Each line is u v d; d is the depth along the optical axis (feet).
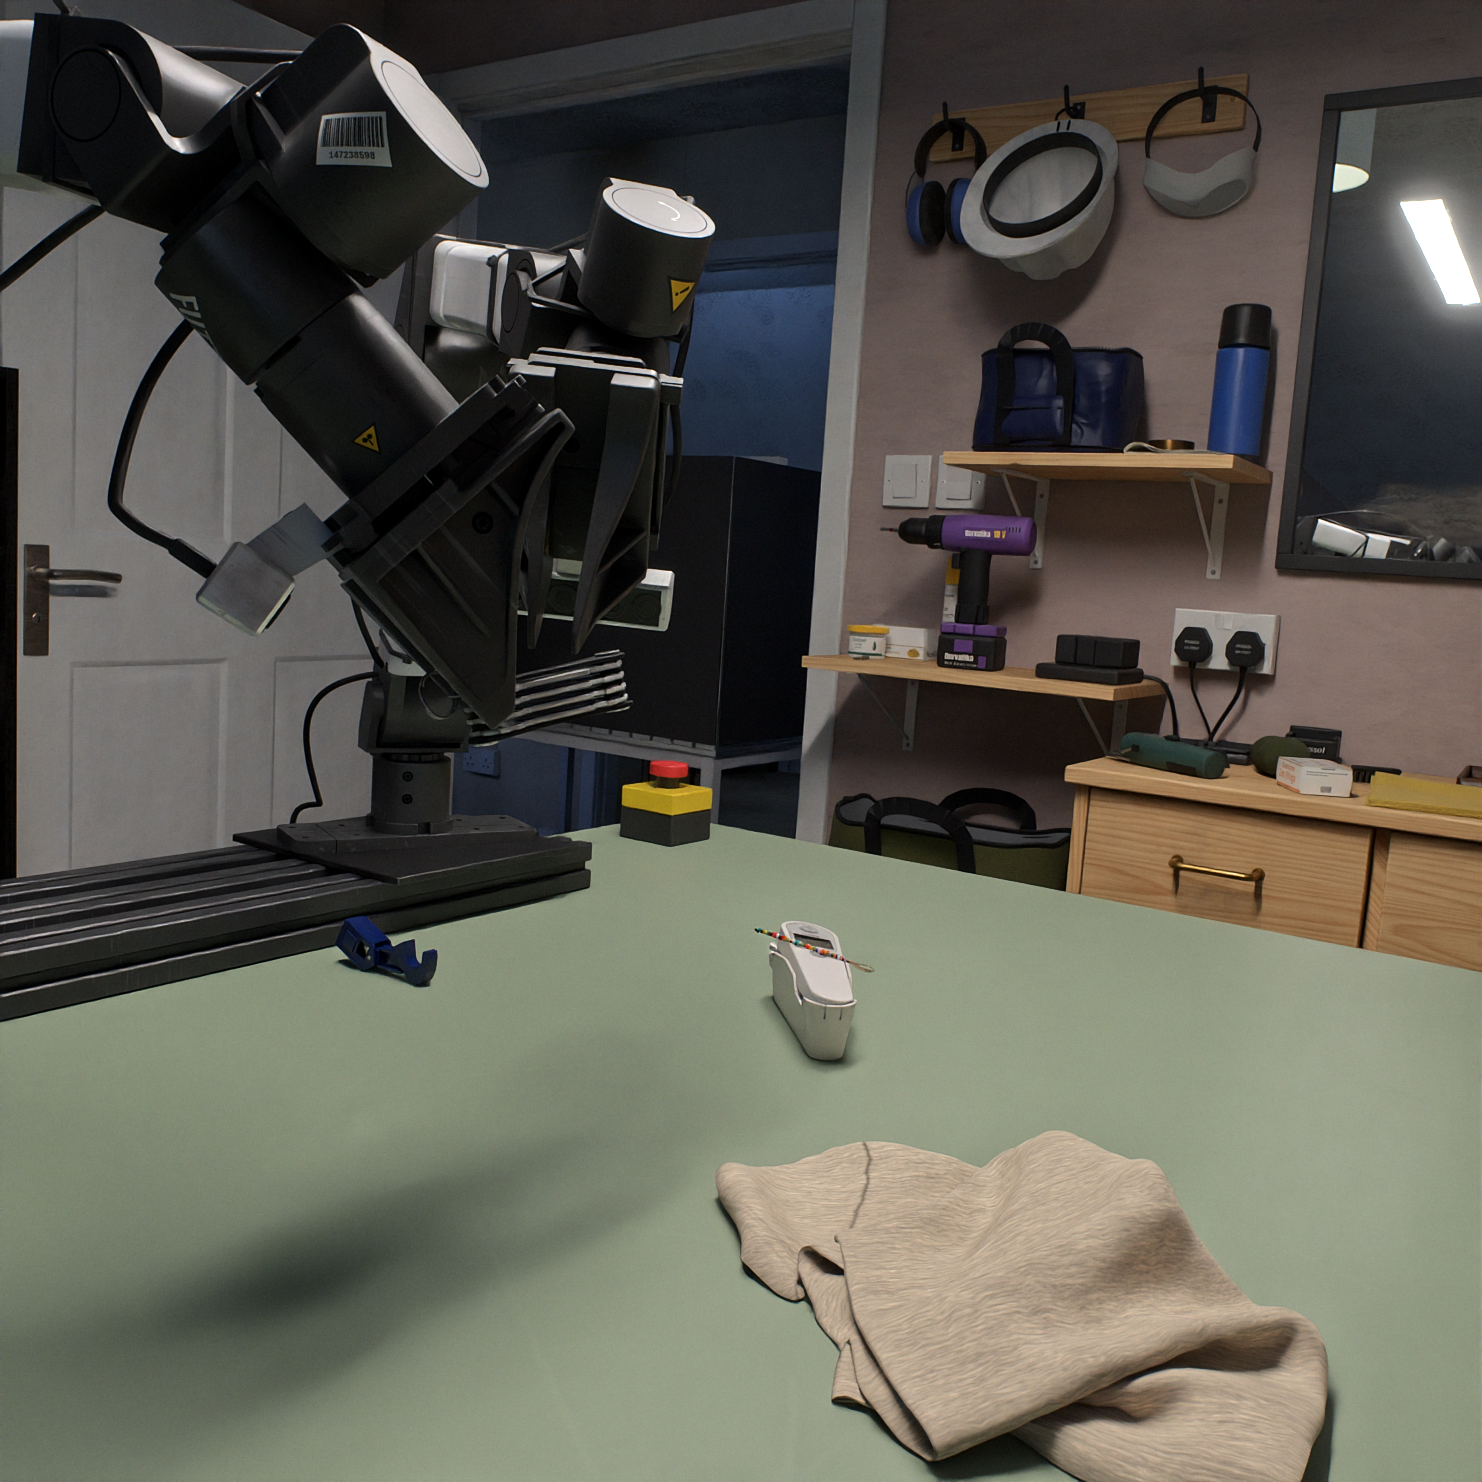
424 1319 1.677
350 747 9.143
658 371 2.334
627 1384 1.572
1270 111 6.490
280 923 3.077
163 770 7.939
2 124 1.678
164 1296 1.687
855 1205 2.028
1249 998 3.277
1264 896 5.348
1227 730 6.786
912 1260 1.806
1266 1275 1.925
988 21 7.221
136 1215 1.882
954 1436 1.448
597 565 2.026
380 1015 2.757
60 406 7.141
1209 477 6.392
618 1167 2.137
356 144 1.535
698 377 23.316
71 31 1.631
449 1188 2.028
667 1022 2.832
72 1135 2.116
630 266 2.179
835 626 7.902
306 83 1.589
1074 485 7.131
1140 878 5.613
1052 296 7.130
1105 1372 1.518
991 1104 2.499
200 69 1.681
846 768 7.978
